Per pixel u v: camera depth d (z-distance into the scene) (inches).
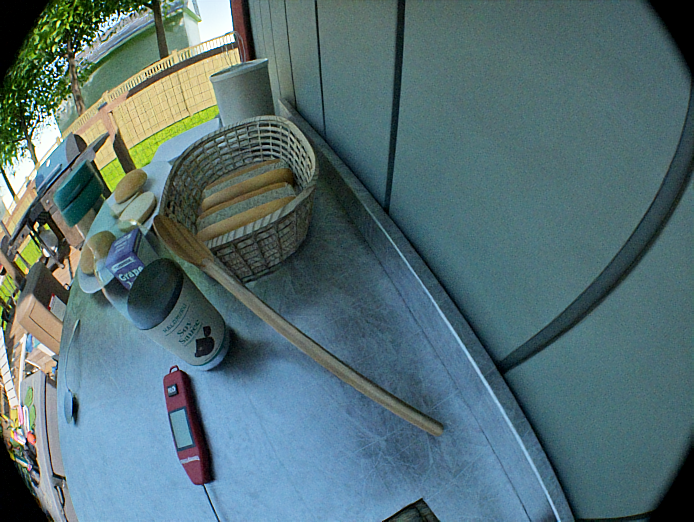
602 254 2.68
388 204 11.03
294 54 14.65
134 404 6.72
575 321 3.72
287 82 19.49
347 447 6.72
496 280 5.83
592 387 3.03
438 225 7.64
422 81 5.60
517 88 3.24
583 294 3.57
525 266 4.73
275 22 16.04
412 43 5.13
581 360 3.40
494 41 3.07
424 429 6.51
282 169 13.33
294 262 11.36
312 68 12.57
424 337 9.02
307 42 11.58
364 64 7.70
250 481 5.78
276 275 10.94
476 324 7.20
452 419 7.04
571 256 3.42
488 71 3.64
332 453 6.59
